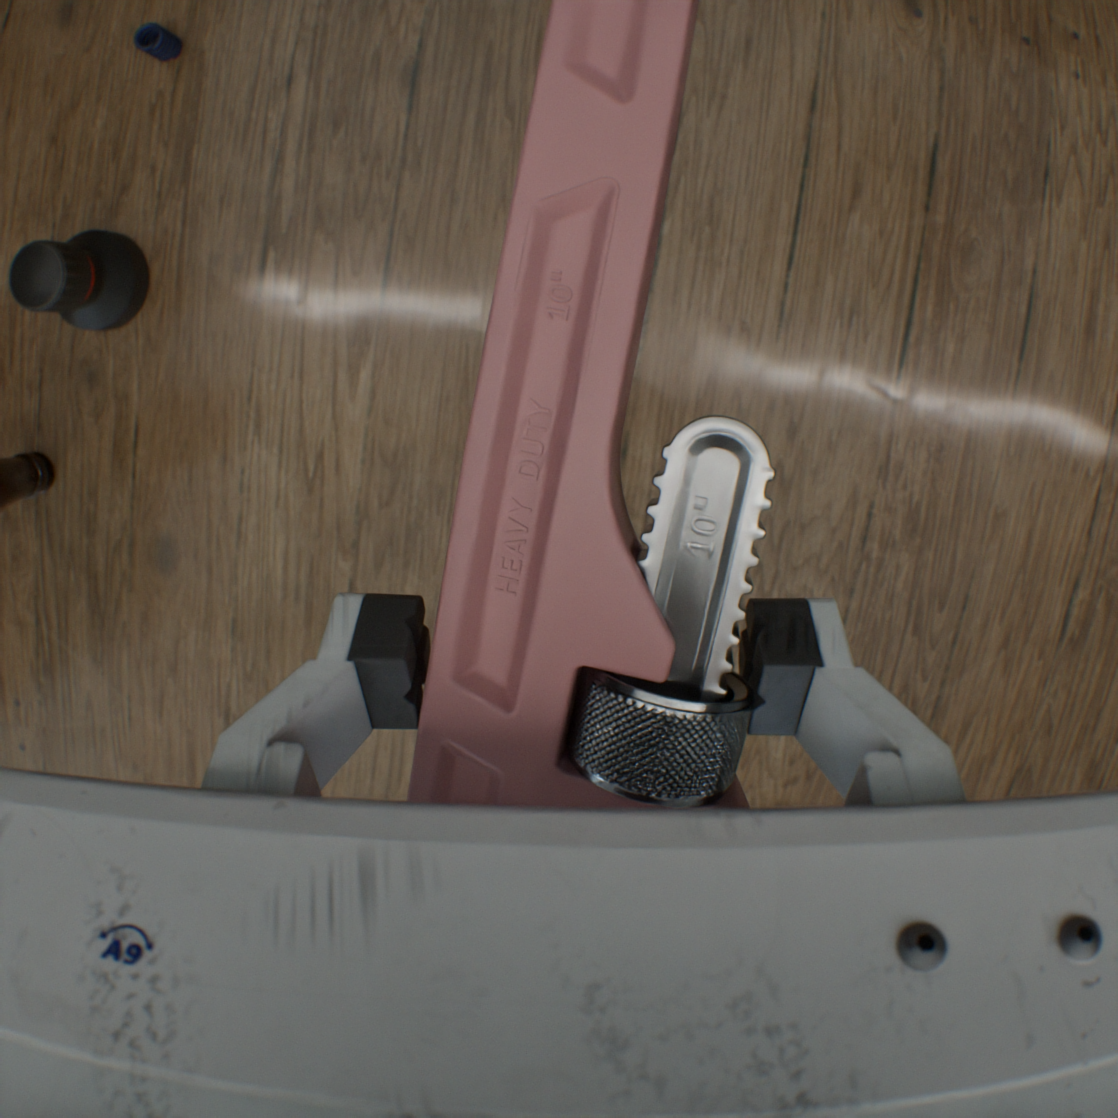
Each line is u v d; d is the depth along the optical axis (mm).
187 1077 80
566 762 144
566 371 133
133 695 532
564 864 98
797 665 131
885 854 96
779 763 504
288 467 487
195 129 444
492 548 139
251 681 521
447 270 453
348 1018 85
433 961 90
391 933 92
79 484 501
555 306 132
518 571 139
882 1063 78
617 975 88
